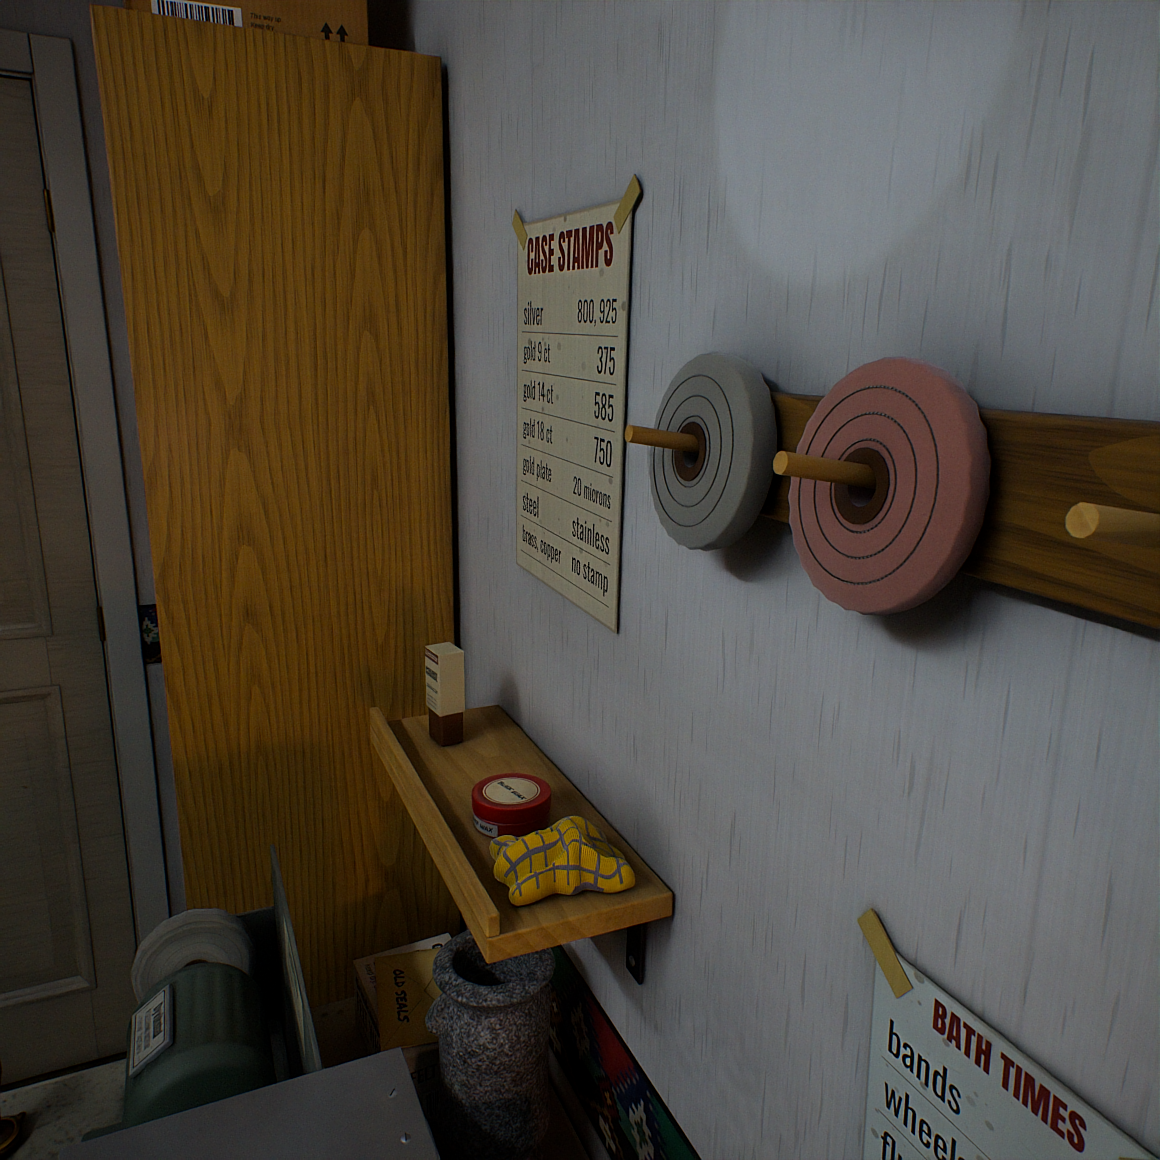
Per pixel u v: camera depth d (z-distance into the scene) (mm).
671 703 598
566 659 760
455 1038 711
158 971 811
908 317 380
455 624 1068
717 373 447
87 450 1771
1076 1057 338
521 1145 731
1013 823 354
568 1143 807
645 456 602
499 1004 691
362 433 950
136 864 1987
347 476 954
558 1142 808
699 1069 607
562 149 680
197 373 876
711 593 541
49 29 1617
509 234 795
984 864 369
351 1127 464
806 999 489
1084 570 297
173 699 936
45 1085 867
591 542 685
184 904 2062
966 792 374
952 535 320
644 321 587
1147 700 301
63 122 1643
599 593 679
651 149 561
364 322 926
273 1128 463
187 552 909
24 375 1716
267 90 847
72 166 1662
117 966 2035
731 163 486
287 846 1020
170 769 1982
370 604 995
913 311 378
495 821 671
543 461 759
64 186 1664
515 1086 718
